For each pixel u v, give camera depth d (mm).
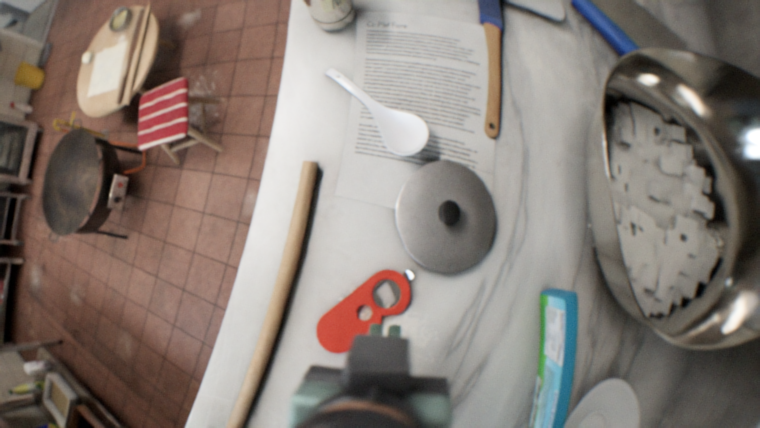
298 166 348
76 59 2526
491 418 154
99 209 1557
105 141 1627
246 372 386
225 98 1414
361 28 273
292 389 337
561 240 109
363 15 267
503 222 172
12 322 3217
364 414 85
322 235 326
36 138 2989
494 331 173
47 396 2072
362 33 273
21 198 3155
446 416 79
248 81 1319
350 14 265
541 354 116
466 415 180
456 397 194
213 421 415
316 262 330
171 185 1655
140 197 1827
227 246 1393
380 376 104
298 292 344
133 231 1857
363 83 282
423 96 231
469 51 174
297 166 349
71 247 2357
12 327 3216
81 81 1845
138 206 1836
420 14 211
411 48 231
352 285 297
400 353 106
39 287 2737
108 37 1664
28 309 2905
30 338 2862
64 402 1939
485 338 181
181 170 1608
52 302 2548
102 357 2025
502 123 162
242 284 400
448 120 212
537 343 126
